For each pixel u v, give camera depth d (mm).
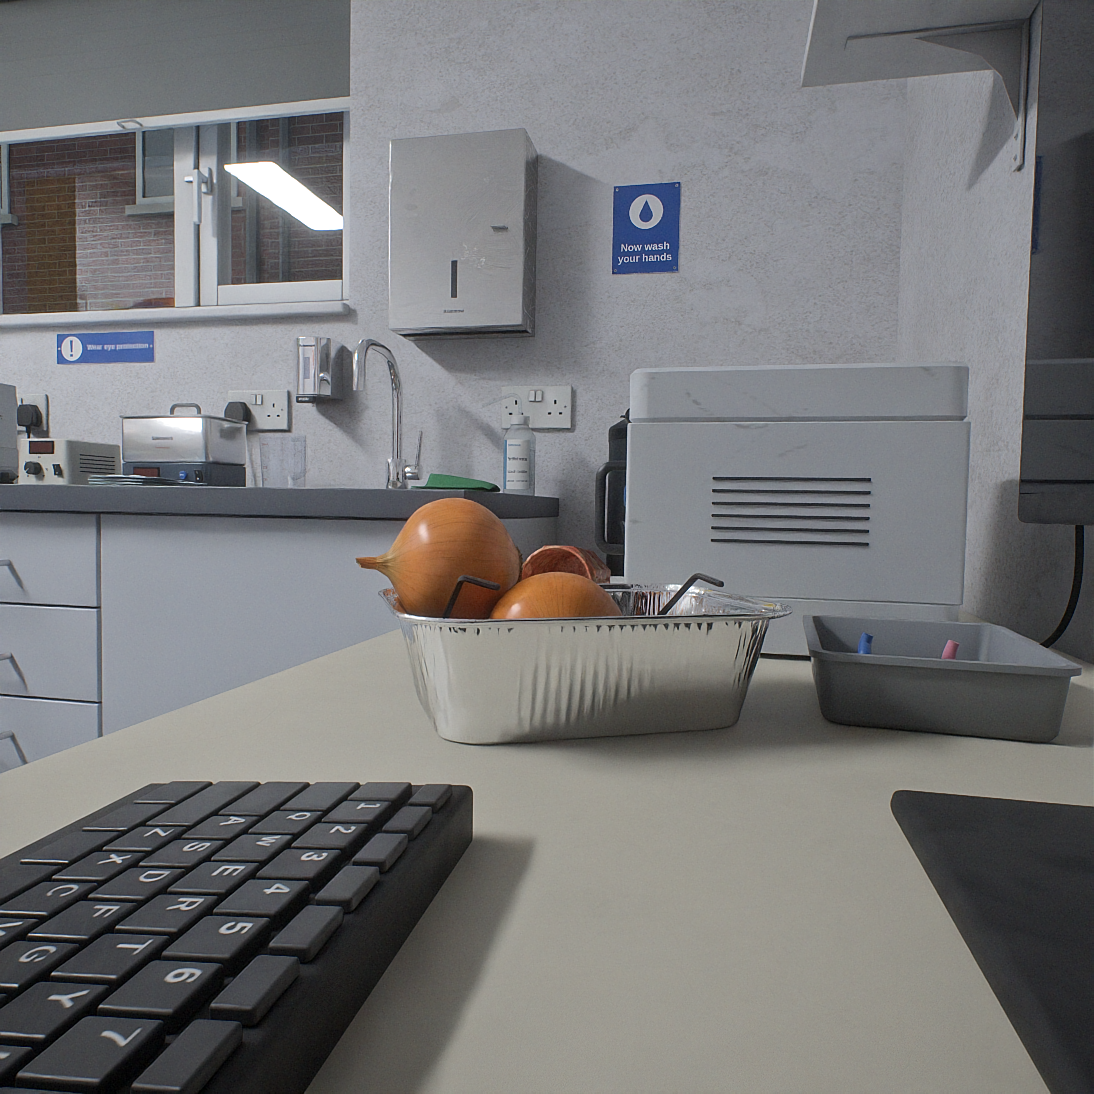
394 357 1519
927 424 602
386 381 1658
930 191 1229
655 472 649
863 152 1438
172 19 1842
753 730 429
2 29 1944
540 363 1585
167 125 1844
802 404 621
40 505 1140
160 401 1778
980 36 849
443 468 1639
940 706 423
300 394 1622
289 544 1083
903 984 200
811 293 1468
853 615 620
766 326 1488
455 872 256
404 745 391
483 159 1482
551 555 854
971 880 231
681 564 647
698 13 1490
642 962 207
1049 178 388
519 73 1569
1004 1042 179
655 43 1510
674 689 414
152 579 1133
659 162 1518
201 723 424
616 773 355
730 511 637
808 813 312
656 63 1511
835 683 437
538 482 1597
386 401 1660
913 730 431
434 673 390
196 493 1084
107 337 1798
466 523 447
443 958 208
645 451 650
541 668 389
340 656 618
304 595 1081
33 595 1178
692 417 640
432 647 386
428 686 399
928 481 604
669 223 1516
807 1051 174
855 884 253
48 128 1913
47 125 1923
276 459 1722
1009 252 875
